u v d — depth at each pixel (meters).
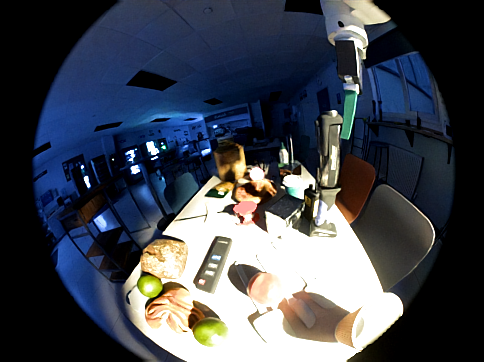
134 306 0.099
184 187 0.946
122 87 1.269
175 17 0.470
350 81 0.119
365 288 0.096
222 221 0.467
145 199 2.561
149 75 1.428
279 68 2.521
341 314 0.076
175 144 8.499
